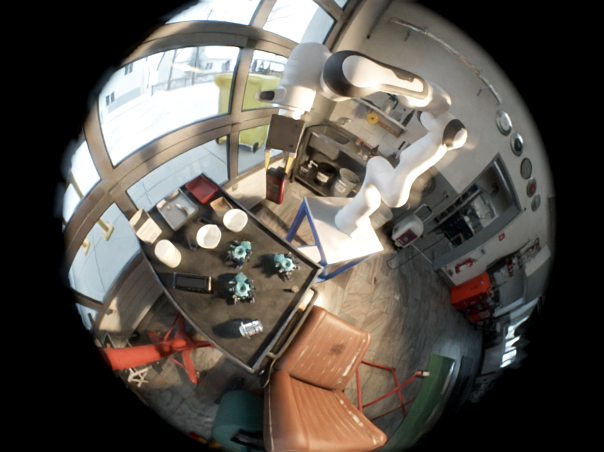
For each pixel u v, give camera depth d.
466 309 1.736
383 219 1.858
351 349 0.718
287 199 1.906
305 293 0.501
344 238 0.723
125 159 0.211
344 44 0.658
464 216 2.971
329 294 1.388
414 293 1.760
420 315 1.562
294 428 0.130
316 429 0.148
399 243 1.924
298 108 0.258
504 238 0.934
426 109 0.238
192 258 0.427
